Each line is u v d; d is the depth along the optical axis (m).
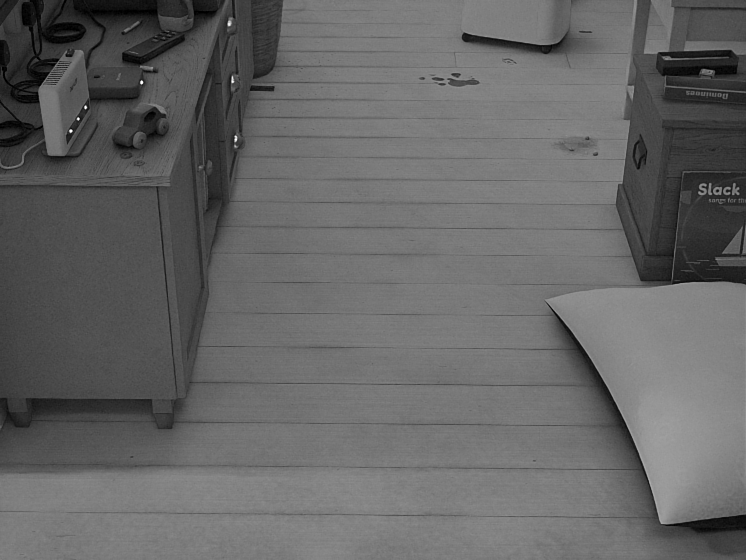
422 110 4.096
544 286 3.182
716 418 2.456
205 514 2.464
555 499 2.505
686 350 2.647
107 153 2.418
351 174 3.706
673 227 3.134
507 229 3.430
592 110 4.100
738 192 3.063
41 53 2.851
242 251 3.326
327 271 3.241
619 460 2.607
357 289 3.167
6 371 2.596
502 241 3.375
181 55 2.844
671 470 2.393
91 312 2.516
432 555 2.371
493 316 3.065
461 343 2.966
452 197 3.586
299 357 2.916
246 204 3.547
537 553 2.376
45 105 2.322
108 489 2.526
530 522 2.448
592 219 3.479
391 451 2.629
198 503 2.491
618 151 3.843
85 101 2.493
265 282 3.194
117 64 2.797
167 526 2.435
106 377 2.601
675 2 3.320
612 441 2.659
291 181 3.667
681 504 2.351
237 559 2.360
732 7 3.355
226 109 3.342
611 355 2.725
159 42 2.856
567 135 3.939
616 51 4.539
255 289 3.166
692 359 2.617
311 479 2.553
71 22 2.967
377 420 2.718
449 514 2.467
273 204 3.548
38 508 2.478
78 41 2.915
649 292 2.892
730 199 3.070
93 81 2.644
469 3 4.533
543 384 2.830
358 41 4.616
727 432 2.431
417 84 4.278
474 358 2.915
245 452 2.625
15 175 2.343
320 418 2.723
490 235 3.402
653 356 2.641
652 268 3.183
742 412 2.474
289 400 2.777
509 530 2.429
